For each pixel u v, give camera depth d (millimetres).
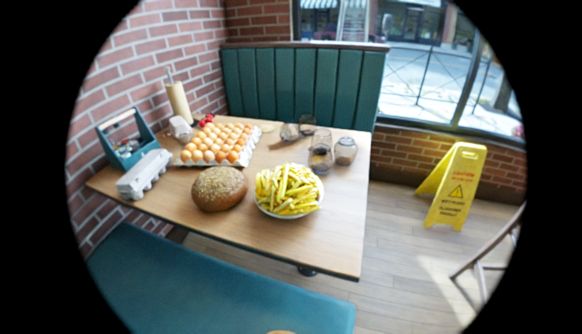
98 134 667
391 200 1620
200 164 742
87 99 662
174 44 1019
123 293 629
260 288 675
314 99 1379
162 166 732
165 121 1083
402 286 1081
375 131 1556
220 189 571
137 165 681
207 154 731
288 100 1416
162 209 601
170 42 991
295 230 536
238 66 1407
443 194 1279
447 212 1317
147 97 946
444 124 1402
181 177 726
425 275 1119
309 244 502
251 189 668
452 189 1252
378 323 939
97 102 712
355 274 438
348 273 441
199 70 1245
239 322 587
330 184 679
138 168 662
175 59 1052
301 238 517
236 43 1363
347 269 448
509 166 1332
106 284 644
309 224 551
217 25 1295
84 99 647
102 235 816
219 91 1479
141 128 845
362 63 1168
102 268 696
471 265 970
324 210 589
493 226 1346
